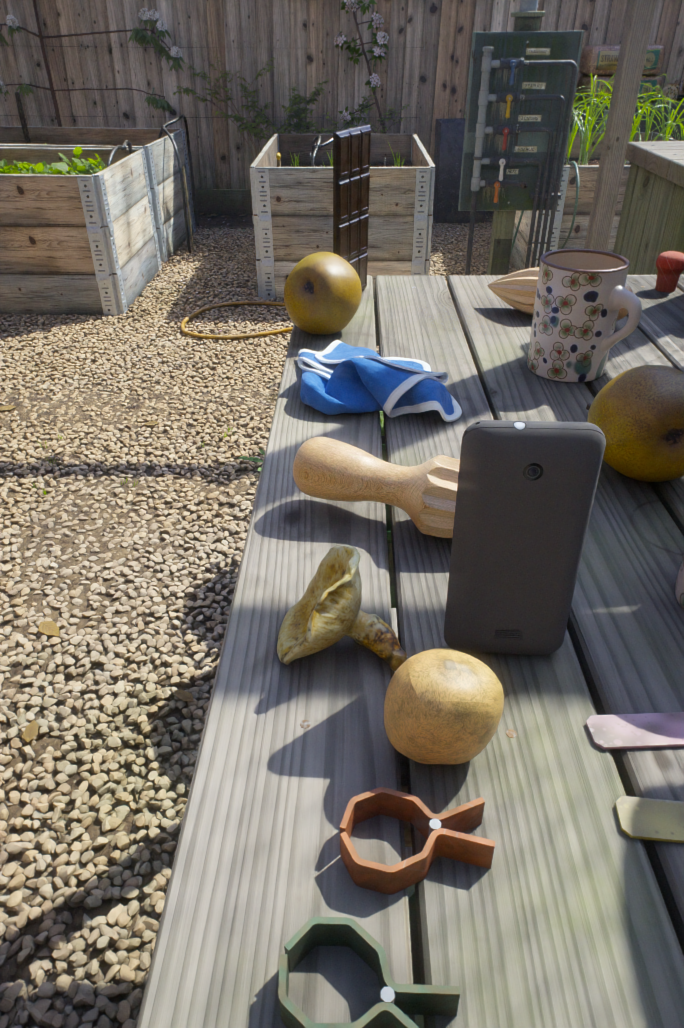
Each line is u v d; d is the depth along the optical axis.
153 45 4.535
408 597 0.397
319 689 0.341
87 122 4.773
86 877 1.100
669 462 0.455
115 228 3.175
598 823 0.284
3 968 1.004
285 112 4.722
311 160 3.872
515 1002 0.233
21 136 4.402
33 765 1.275
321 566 0.370
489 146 2.714
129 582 1.689
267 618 0.383
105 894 1.074
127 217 3.341
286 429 0.565
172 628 1.572
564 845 0.276
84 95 4.691
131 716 1.352
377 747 0.314
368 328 0.756
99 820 1.179
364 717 0.327
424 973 0.242
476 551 0.321
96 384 2.633
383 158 4.193
